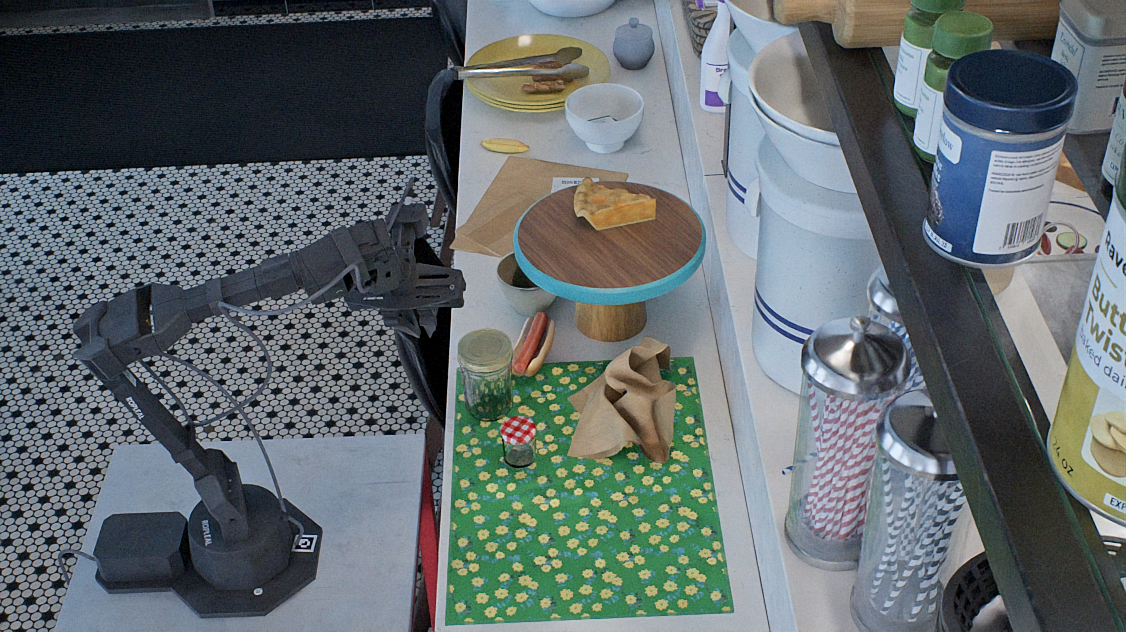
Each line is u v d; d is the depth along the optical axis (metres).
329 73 4.501
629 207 1.897
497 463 1.778
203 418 3.224
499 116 2.465
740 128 1.646
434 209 3.757
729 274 1.715
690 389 1.876
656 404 1.754
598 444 1.775
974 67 0.903
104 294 3.615
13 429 3.217
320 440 2.042
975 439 0.810
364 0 4.840
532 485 1.744
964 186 0.908
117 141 4.211
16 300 3.608
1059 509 0.764
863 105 1.113
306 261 1.585
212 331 3.477
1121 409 0.716
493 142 2.371
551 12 2.749
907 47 1.063
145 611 1.800
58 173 4.090
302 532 1.849
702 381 1.889
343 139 4.174
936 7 1.032
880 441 1.140
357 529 1.900
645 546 1.658
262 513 1.818
